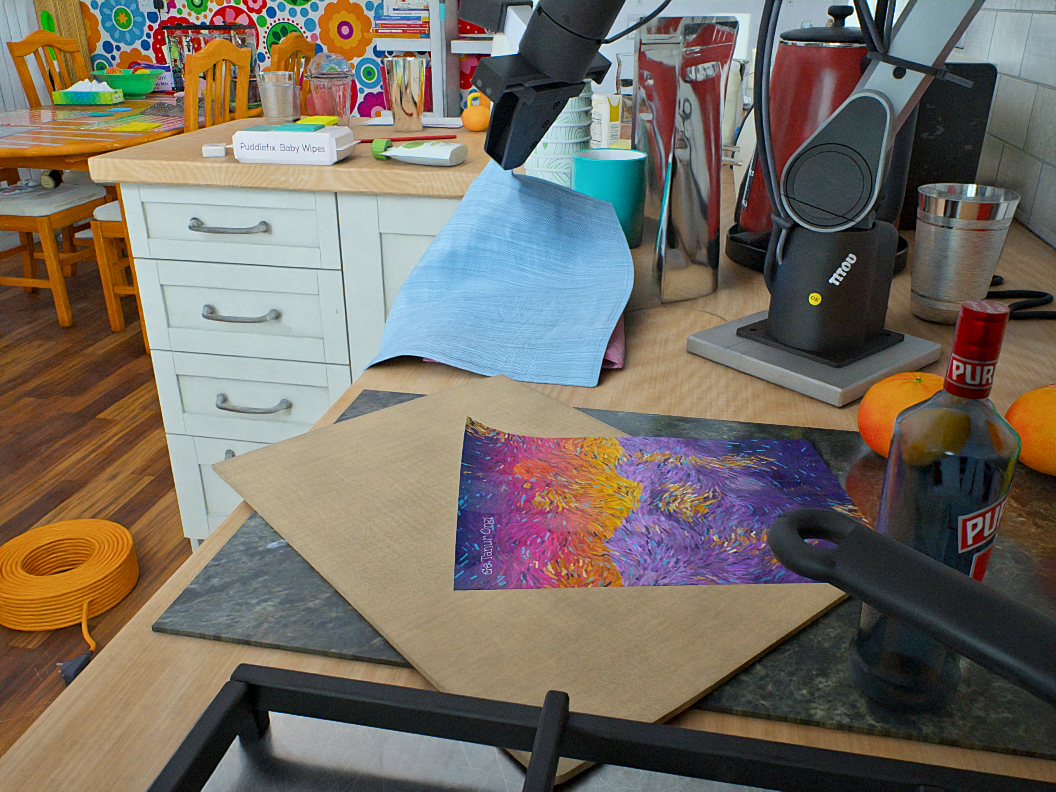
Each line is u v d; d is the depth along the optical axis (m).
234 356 1.638
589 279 0.789
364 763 0.308
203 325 1.630
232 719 0.295
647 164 0.936
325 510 0.458
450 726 0.295
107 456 2.418
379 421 0.553
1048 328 0.731
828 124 0.565
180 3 4.280
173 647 0.371
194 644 0.373
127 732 0.328
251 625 0.380
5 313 3.503
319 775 0.303
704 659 0.355
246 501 0.472
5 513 2.151
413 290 0.777
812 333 0.630
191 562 0.427
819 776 0.273
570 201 0.806
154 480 2.299
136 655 0.367
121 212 2.905
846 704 0.338
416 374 0.640
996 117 1.188
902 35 0.546
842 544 0.233
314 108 1.875
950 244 0.705
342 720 0.304
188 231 1.558
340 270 1.528
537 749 0.267
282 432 1.682
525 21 0.681
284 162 1.439
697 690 0.339
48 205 3.207
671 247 0.766
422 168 1.404
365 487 0.479
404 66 1.713
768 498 0.469
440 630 0.371
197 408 1.708
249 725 0.314
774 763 0.275
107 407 2.706
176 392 1.693
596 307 0.725
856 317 0.629
